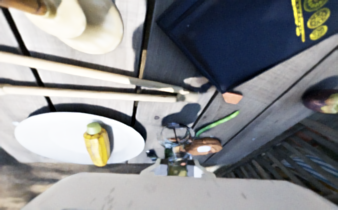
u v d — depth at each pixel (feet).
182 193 0.274
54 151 0.940
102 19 0.381
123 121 0.828
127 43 0.498
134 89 0.658
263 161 5.517
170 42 0.510
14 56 0.452
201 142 1.056
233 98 0.725
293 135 4.649
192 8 0.390
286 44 0.485
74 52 0.503
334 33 0.482
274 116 0.950
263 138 1.190
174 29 0.421
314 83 0.747
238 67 0.536
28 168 5.667
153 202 0.249
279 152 4.983
